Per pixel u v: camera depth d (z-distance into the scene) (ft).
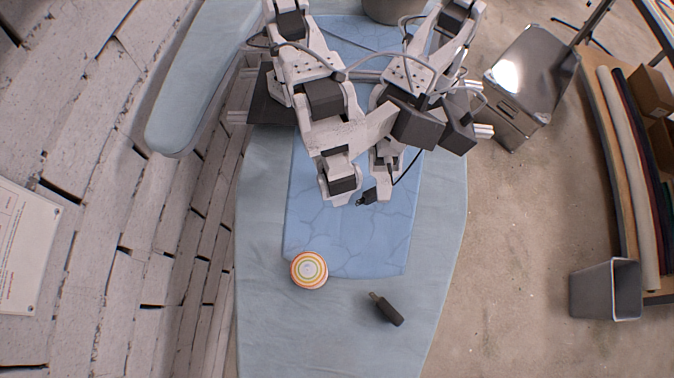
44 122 0.894
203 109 1.277
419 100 0.932
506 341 3.953
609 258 4.365
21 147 0.800
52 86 0.896
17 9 0.630
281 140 1.790
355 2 2.310
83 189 1.179
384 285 1.478
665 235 3.592
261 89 1.833
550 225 4.642
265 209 1.629
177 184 2.057
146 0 1.321
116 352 1.423
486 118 5.077
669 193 3.940
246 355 1.342
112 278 1.422
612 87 4.724
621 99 4.737
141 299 1.697
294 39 1.059
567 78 4.504
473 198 4.843
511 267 4.391
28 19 0.692
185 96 1.260
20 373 0.737
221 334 3.209
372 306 1.439
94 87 1.142
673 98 4.351
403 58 0.945
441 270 1.502
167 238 1.990
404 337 1.378
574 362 3.723
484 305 4.182
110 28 1.134
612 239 4.501
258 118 1.749
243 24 1.446
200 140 2.317
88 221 1.218
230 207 3.170
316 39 0.939
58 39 0.862
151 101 1.604
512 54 4.654
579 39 5.439
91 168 1.216
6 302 0.719
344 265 1.516
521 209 4.761
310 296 1.459
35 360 0.834
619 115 4.485
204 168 2.454
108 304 1.380
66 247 1.075
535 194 4.865
